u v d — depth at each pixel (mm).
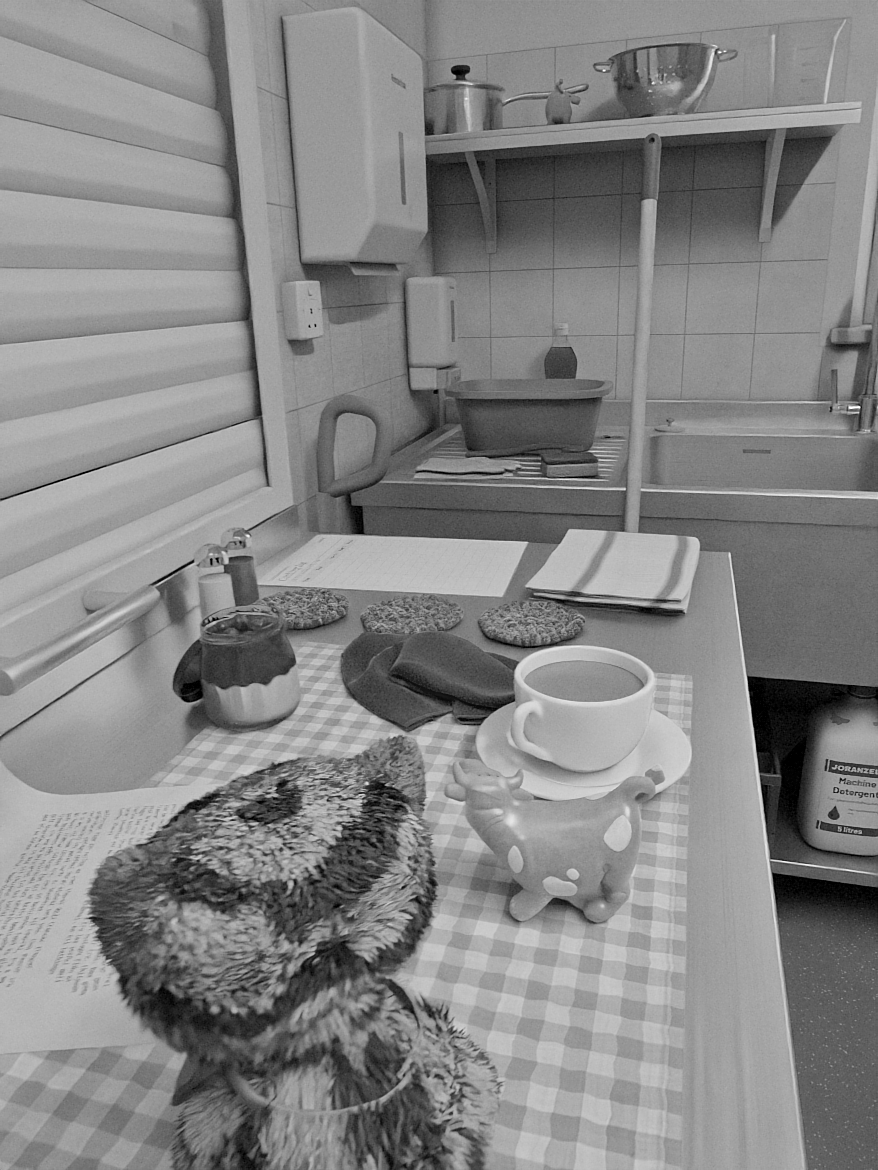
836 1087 1315
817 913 1685
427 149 1621
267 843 236
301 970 236
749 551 1356
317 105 1211
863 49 1614
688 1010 389
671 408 1926
